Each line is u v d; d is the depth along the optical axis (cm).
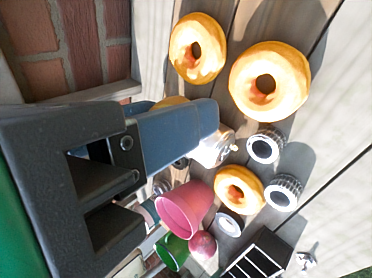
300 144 28.7
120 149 5.2
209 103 9.5
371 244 28.3
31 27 31.2
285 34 24.3
